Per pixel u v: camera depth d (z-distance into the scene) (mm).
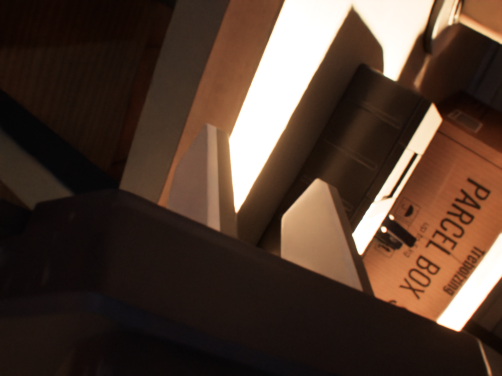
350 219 281
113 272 72
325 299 93
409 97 266
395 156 271
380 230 432
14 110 372
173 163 221
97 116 1142
